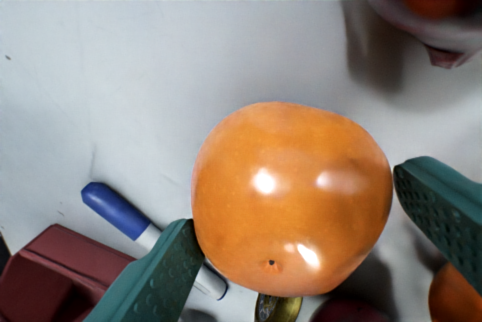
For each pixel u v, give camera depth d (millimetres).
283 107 73
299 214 60
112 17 103
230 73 104
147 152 142
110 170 160
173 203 162
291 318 127
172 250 82
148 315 63
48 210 213
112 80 121
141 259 77
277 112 71
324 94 98
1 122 162
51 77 130
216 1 90
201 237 81
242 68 101
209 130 123
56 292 264
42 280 233
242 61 100
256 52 96
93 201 157
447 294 98
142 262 75
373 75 90
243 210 64
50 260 195
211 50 100
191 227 97
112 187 170
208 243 77
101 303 64
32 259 192
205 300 230
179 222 96
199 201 75
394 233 128
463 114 89
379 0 53
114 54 113
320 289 75
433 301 106
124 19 102
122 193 171
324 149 62
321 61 92
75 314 299
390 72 88
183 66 107
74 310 302
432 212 59
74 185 181
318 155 61
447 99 88
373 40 84
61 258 198
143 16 100
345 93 96
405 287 149
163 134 132
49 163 174
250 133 67
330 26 85
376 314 141
